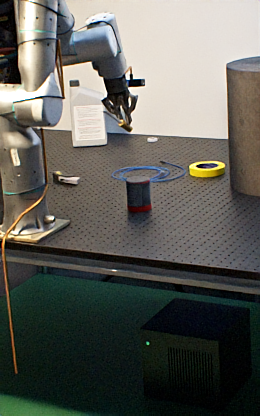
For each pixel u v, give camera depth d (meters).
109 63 3.112
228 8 3.643
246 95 2.973
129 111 3.203
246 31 3.636
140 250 2.638
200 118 3.830
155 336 3.115
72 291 4.135
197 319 3.171
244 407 3.096
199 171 3.298
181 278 2.556
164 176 3.329
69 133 4.082
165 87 3.864
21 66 2.692
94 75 4.003
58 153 3.758
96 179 3.360
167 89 3.862
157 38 3.819
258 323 3.700
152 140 3.833
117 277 4.895
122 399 3.199
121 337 3.661
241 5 3.616
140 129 3.974
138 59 3.885
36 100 2.664
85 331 3.734
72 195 3.191
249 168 3.037
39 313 3.932
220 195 3.080
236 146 3.062
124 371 3.391
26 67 2.680
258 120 2.971
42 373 3.418
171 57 3.814
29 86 2.682
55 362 3.495
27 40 2.674
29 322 3.852
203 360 3.054
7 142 2.738
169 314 3.224
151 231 2.785
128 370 3.396
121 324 3.775
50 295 4.109
